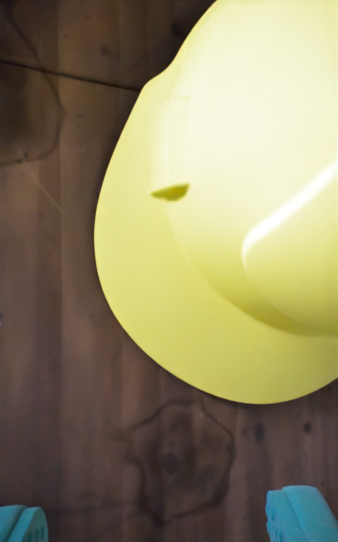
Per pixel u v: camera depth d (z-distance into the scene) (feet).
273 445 0.911
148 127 0.791
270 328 0.851
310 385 0.919
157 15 0.936
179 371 0.833
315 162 0.573
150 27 0.925
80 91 0.842
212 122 0.674
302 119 0.573
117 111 0.868
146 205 0.794
